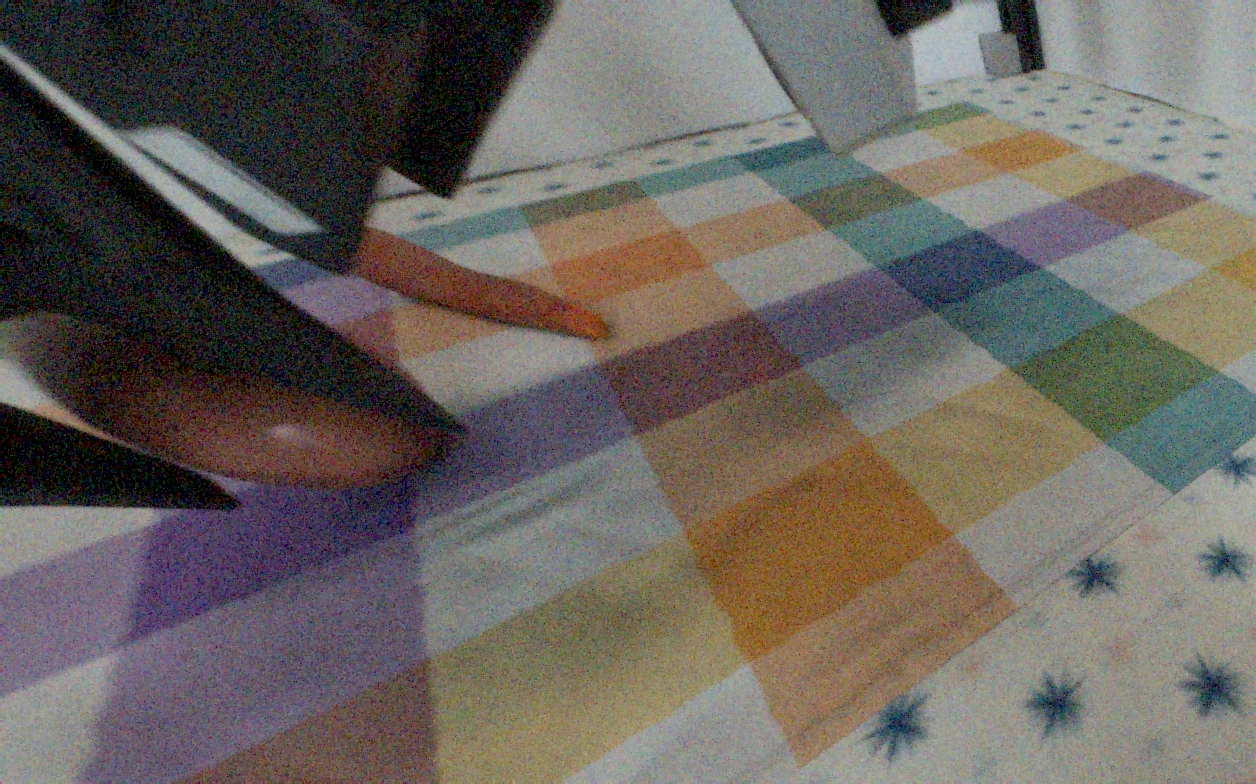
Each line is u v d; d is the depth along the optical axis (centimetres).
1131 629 13.0
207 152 8.6
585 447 16.9
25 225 8.1
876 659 12.4
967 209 28.2
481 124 12.2
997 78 45.0
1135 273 23.8
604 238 26.2
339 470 13.5
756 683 12.1
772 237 26.2
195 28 7.6
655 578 13.8
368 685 12.1
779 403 18.2
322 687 12.1
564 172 32.0
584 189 30.4
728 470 16.3
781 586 13.7
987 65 45.1
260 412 12.2
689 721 11.5
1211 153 33.5
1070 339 20.6
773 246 25.6
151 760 11.1
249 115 8.4
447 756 11.1
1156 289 22.9
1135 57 40.0
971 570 13.9
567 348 20.3
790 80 9.1
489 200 29.4
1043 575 13.8
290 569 14.1
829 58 9.0
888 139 35.2
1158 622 13.1
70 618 13.2
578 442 17.1
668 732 11.4
